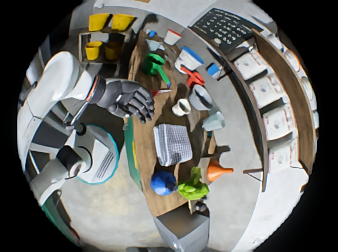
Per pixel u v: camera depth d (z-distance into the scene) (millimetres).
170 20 646
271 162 191
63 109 166
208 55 628
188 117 552
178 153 350
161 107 463
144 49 565
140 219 747
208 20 429
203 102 685
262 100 248
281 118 161
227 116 573
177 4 335
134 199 858
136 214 764
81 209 369
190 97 593
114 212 630
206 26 495
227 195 487
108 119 1026
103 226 403
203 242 314
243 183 402
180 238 295
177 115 473
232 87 509
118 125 1083
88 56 667
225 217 407
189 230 382
